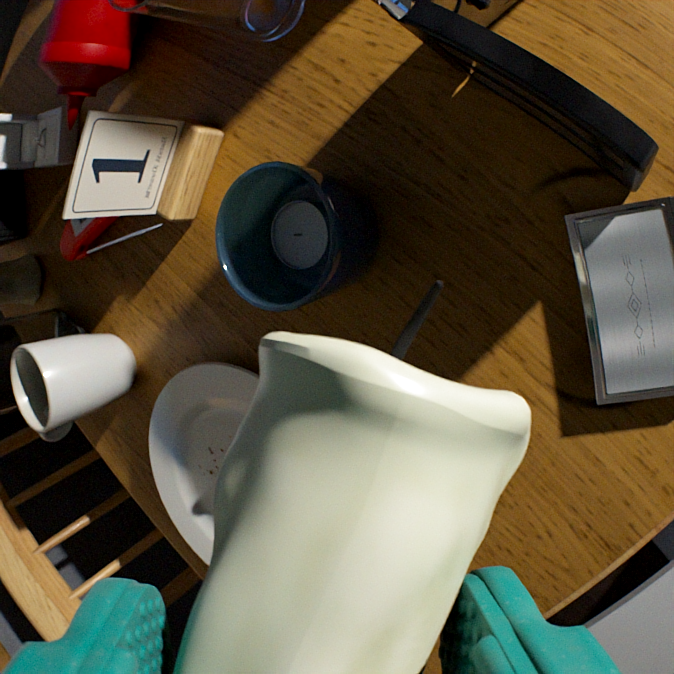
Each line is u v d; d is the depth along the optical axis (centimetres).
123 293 43.0
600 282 21.1
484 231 24.7
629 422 22.3
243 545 7.0
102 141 27.3
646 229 19.0
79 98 35.1
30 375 40.9
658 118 17.5
